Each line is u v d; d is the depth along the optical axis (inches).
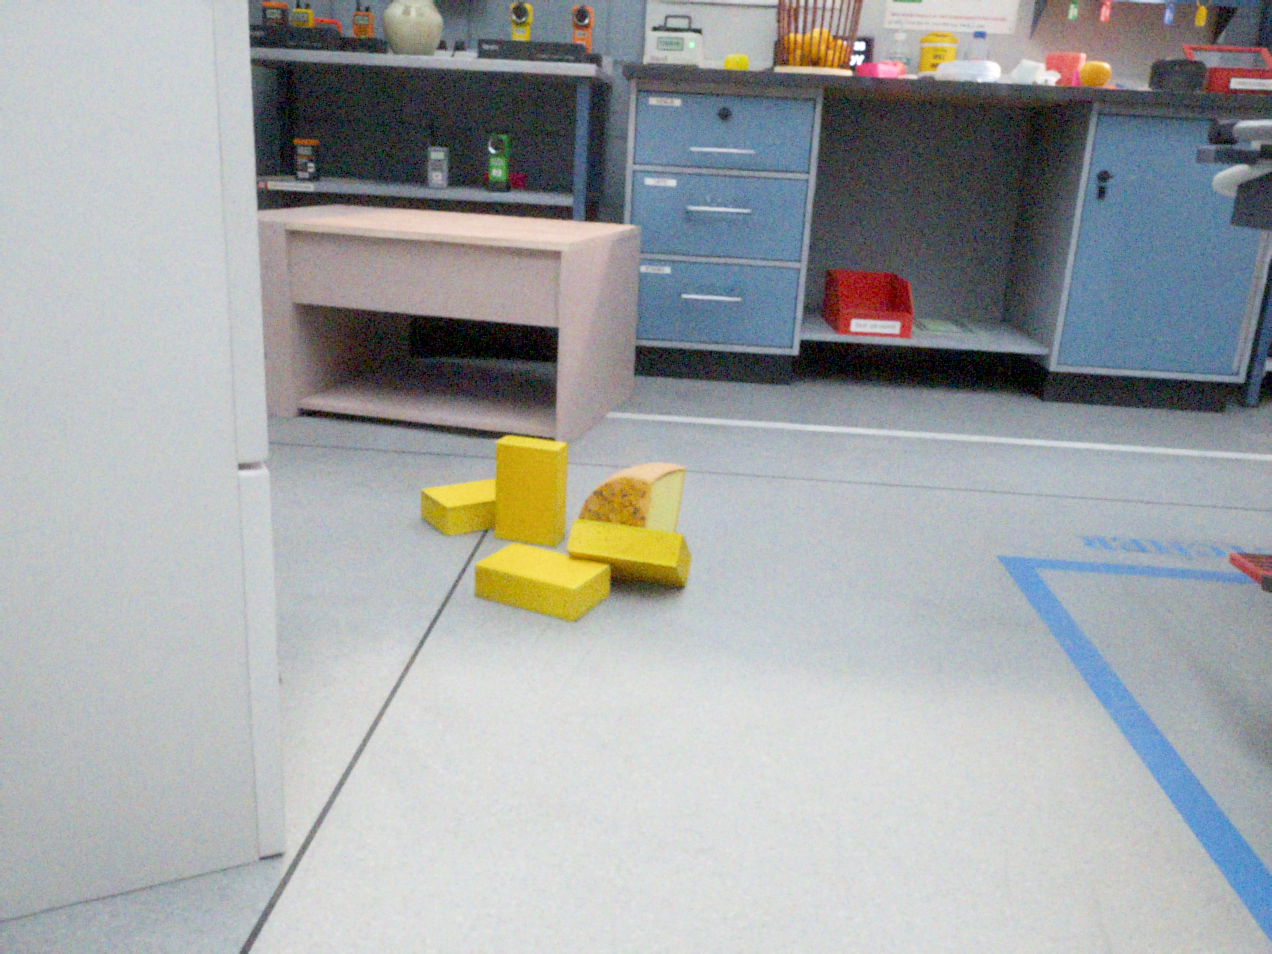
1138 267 118.04
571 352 93.89
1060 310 119.87
